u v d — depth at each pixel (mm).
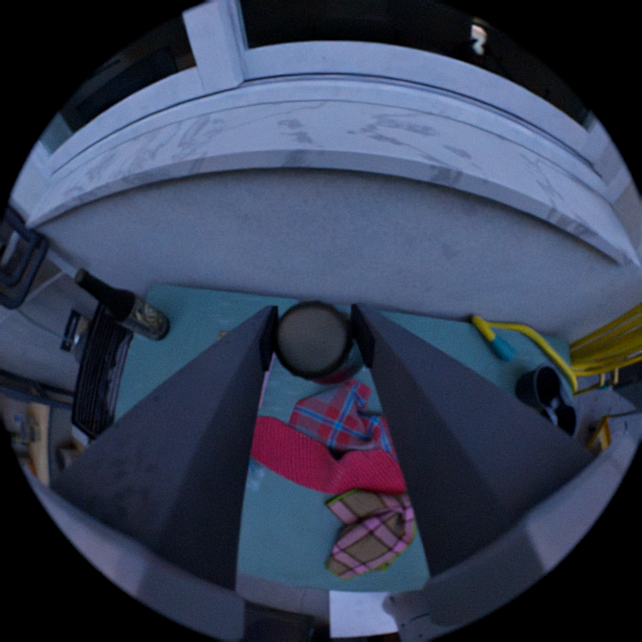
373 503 298
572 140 150
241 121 193
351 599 285
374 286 409
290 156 170
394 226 269
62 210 216
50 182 255
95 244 375
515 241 233
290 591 684
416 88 179
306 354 73
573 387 341
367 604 274
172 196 256
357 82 186
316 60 179
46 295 717
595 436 710
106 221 301
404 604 232
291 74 206
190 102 203
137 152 202
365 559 261
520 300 348
